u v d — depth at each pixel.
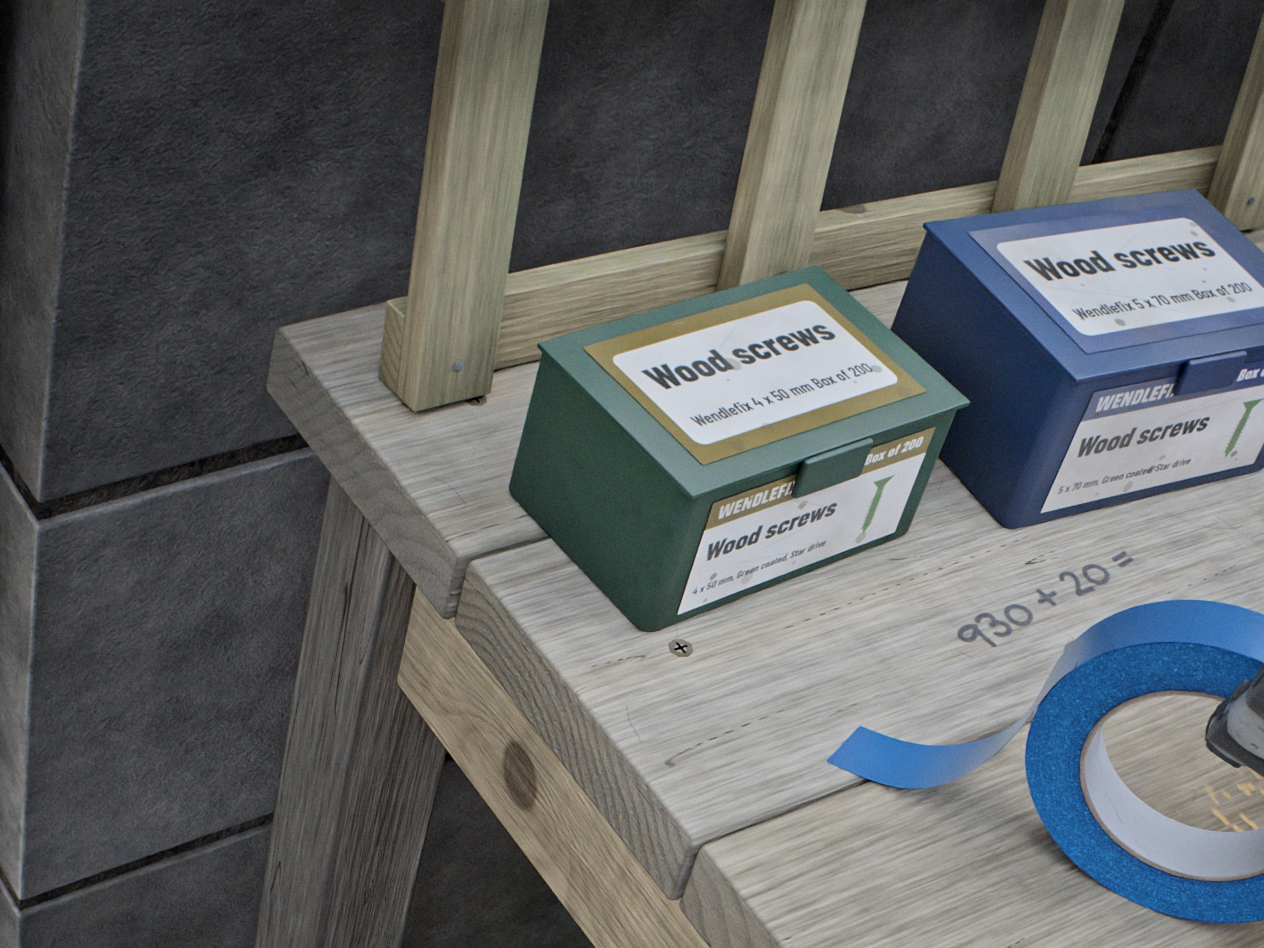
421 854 0.963
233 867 1.084
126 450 0.845
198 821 1.040
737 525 0.716
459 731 0.837
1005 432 0.794
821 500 0.738
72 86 0.708
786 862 0.687
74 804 0.976
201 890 1.081
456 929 1.250
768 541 0.735
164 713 0.970
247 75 0.747
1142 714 0.770
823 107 0.787
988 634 0.774
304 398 0.777
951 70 0.966
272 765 1.044
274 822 0.960
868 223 0.858
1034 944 0.693
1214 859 0.703
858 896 0.686
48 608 0.879
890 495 0.765
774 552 0.742
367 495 0.764
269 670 0.993
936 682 0.753
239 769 1.031
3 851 0.997
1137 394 0.788
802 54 0.764
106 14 0.692
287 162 0.788
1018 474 0.795
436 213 0.714
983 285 0.781
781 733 0.719
